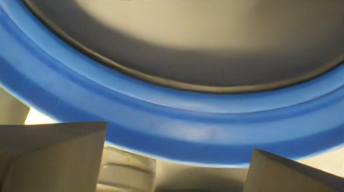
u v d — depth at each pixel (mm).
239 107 356
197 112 366
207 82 360
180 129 364
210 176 429
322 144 331
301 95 341
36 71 350
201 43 337
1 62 339
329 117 335
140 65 359
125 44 348
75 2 333
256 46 332
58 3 336
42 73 352
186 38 336
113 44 351
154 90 363
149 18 330
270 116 354
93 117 360
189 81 362
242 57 340
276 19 316
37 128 127
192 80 361
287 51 331
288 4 308
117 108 364
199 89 364
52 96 354
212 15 320
